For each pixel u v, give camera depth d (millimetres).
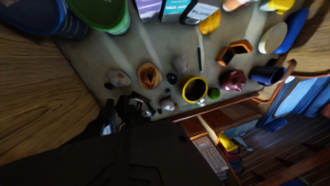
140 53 253
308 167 806
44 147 142
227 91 414
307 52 304
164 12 176
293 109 1112
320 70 287
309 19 283
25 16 122
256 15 271
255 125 1371
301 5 287
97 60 236
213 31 247
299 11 269
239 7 218
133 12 205
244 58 343
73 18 155
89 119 245
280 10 245
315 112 966
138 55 254
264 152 1146
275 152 1096
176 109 365
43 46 175
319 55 282
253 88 449
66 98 197
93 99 279
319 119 1086
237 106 1479
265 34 287
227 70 353
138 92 312
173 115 409
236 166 1074
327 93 852
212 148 1133
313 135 1027
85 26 189
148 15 187
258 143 1235
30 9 120
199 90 329
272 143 1169
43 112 152
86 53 223
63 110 185
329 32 256
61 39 199
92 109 265
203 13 176
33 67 153
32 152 128
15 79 129
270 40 321
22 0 115
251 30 292
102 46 224
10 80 124
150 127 54
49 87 170
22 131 124
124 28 187
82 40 209
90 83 261
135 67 268
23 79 137
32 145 130
